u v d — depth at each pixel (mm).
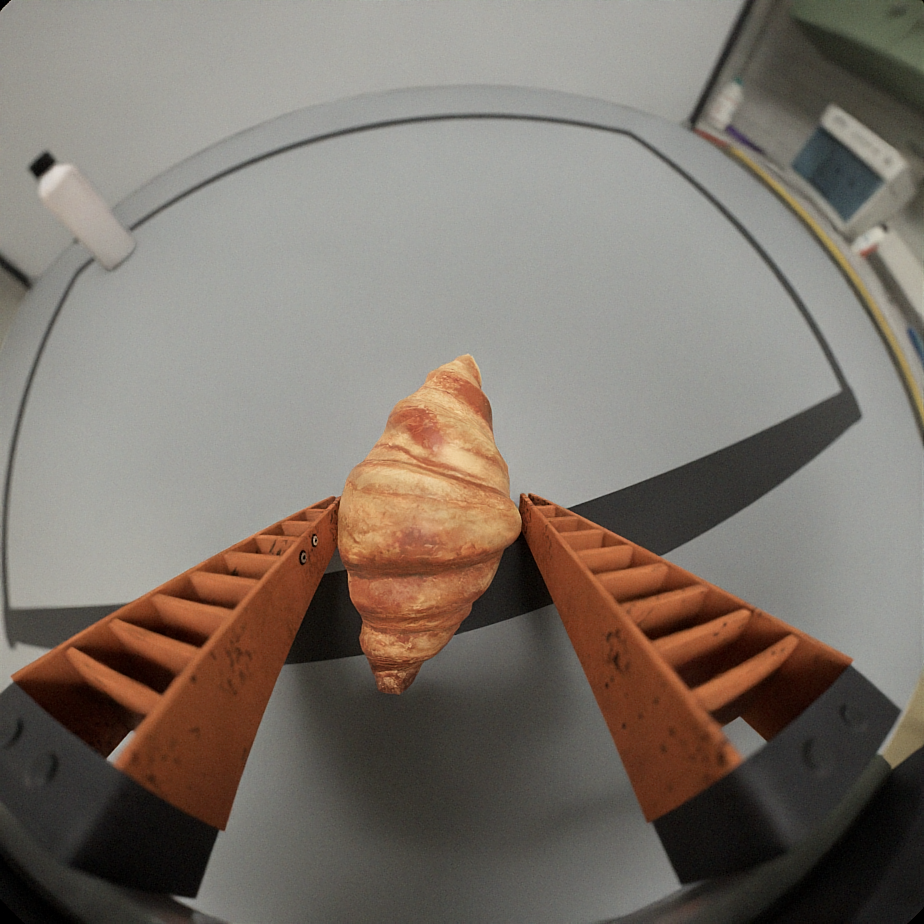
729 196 254
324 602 110
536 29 217
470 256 164
